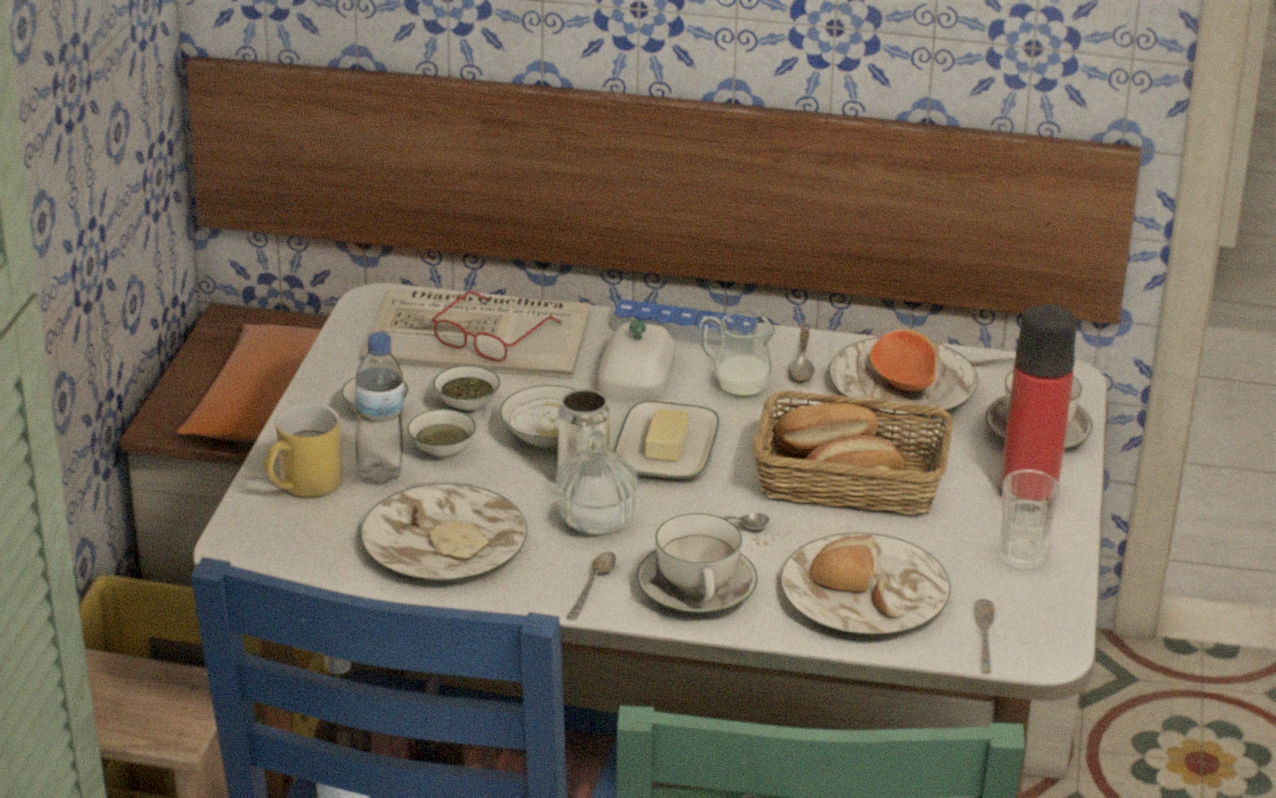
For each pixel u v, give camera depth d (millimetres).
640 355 3292
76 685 2348
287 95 3844
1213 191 3648
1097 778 3782
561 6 3711
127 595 3745
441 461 3163
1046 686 2788
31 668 2234
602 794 3056
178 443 3737
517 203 3868
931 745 2395
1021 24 3585
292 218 3960
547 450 3190
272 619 2615
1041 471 3056
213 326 4045
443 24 3763
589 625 2870
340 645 2599
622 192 3824
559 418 3063
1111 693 3967
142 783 3687
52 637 2288
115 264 3702
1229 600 4190
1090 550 3015
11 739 2209
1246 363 4885
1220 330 4998
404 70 3817
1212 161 3623
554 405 3242
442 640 2567
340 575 2944
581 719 3183
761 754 2407
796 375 3355
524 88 3770
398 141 3850
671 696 3836
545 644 2535
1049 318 2976
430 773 2705
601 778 3083
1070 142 3648
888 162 3711
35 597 2231
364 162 3881
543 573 2957
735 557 2874
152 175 3818
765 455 3052
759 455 3056
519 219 3883
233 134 3899
